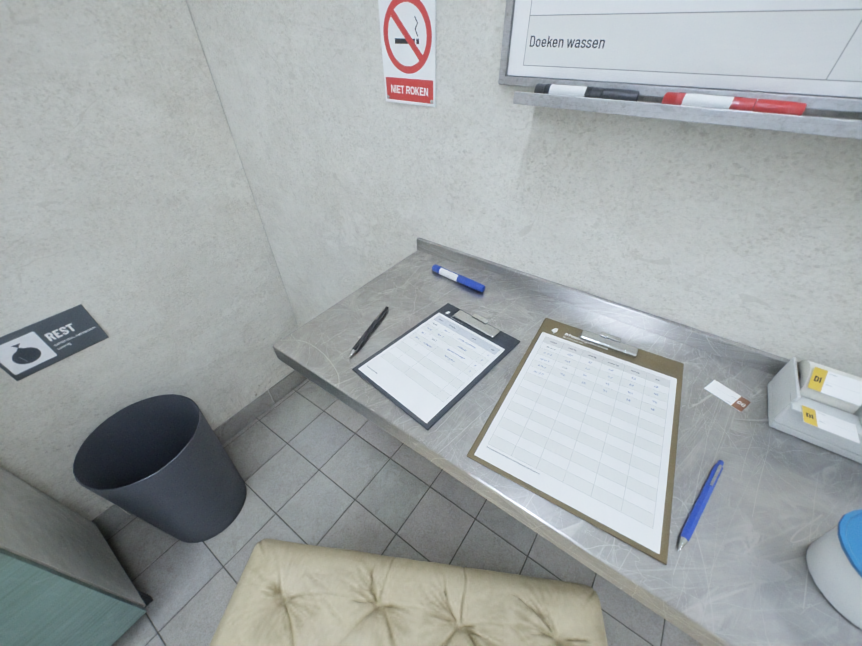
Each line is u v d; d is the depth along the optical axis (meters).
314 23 0.688
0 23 0.662
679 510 0.388
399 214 0.832
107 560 1.009
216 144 1.032
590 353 0.571
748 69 0.388
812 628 0.312
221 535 1.200
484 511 1.257
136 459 1.116
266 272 1.329
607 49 0.447
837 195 0.409
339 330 0.620
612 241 0.583
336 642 0.658
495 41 0.525
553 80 0.495
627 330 0.619
